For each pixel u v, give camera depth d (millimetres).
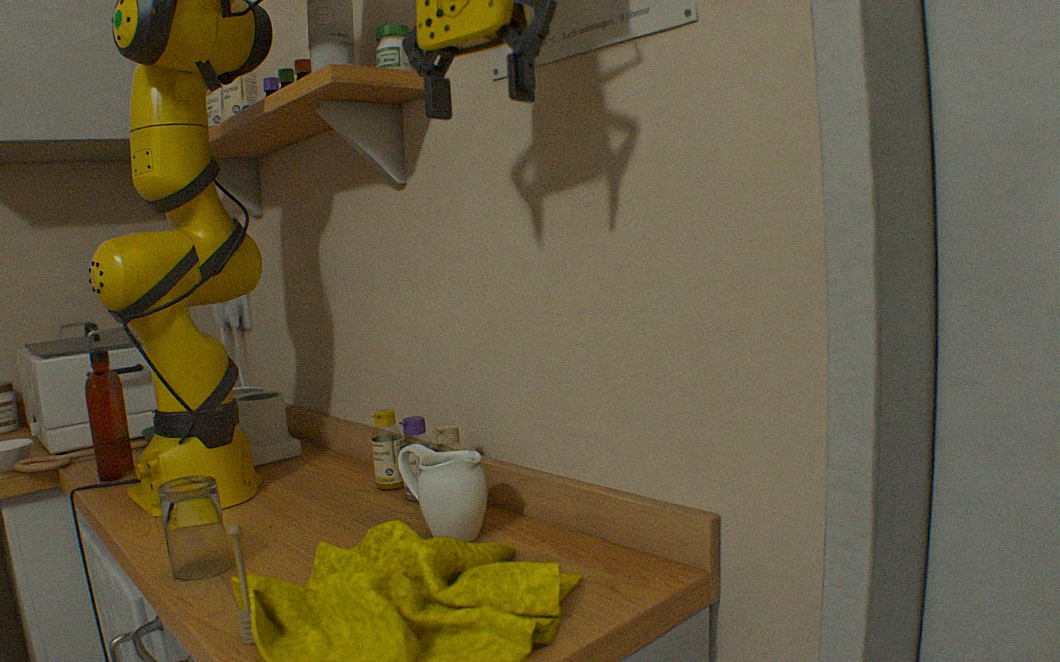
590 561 770
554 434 892
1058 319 593
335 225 1213
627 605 667
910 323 632
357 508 978
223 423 1001
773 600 695
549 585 650
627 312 783
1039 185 588
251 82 1226
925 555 713
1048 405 608
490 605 643
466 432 1022
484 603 643
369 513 956
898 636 679
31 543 1237
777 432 671
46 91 1414
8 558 1387
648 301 761
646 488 797
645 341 771
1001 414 640
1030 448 624
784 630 689
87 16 1454
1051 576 619
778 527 682
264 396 1289
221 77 992
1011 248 615
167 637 831
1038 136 582
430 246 1023
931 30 634
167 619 718
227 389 1011
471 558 719
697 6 663
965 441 669
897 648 681
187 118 940
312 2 924
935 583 705
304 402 1395
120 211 1827
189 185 948
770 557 692
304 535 886
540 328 884
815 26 572
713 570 728
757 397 682
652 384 772
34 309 1694
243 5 922
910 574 685
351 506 987
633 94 735
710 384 719
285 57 1279
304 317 1344
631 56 729
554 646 603
